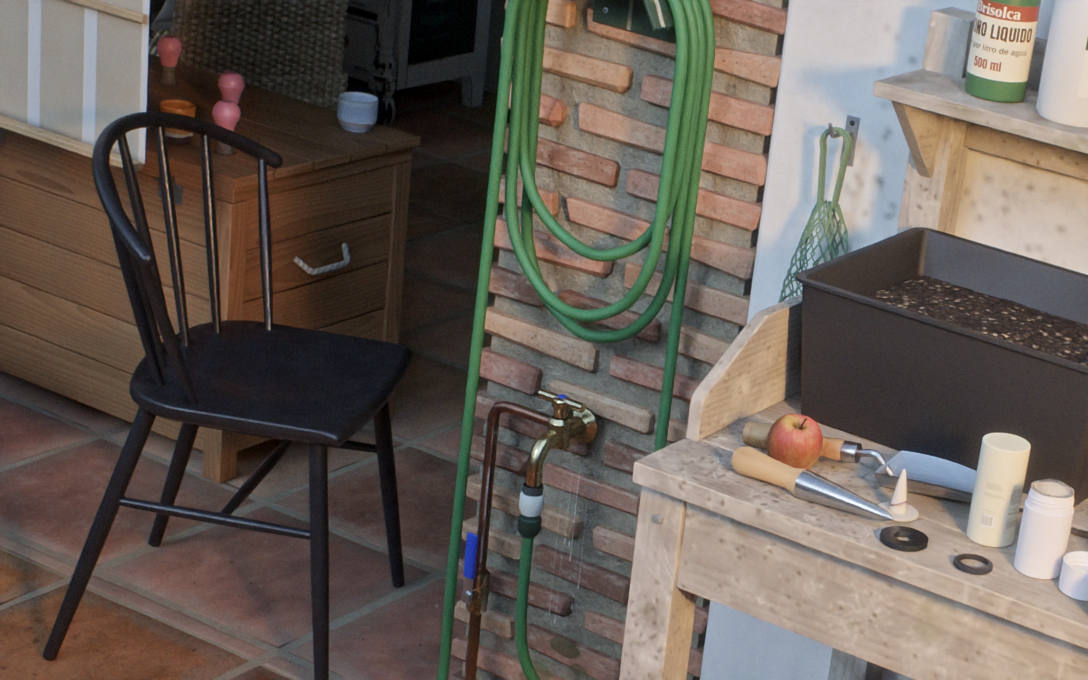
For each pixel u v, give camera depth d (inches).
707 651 127.69
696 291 122.01
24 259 173.48
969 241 109.32
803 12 114.33
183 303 144.89
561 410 124.94
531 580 133.54
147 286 131.13
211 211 147.13
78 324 172.43
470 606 132.84
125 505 139.72
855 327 99.83
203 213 163.22
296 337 149.40
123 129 138.11
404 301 211.82
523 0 118.41
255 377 143.01
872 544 91.35
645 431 125.93
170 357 134.51
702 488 94.34
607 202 123.97
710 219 121.01
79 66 150.74
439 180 249.11
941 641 91.79
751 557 95.30
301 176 167.01
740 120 117.65
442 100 280.70
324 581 139.51
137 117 140.21
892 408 100.32
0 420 174.19
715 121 118.50
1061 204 110.17
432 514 169.70
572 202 124.23
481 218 238.62
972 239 112.99
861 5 112.65
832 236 116.85
